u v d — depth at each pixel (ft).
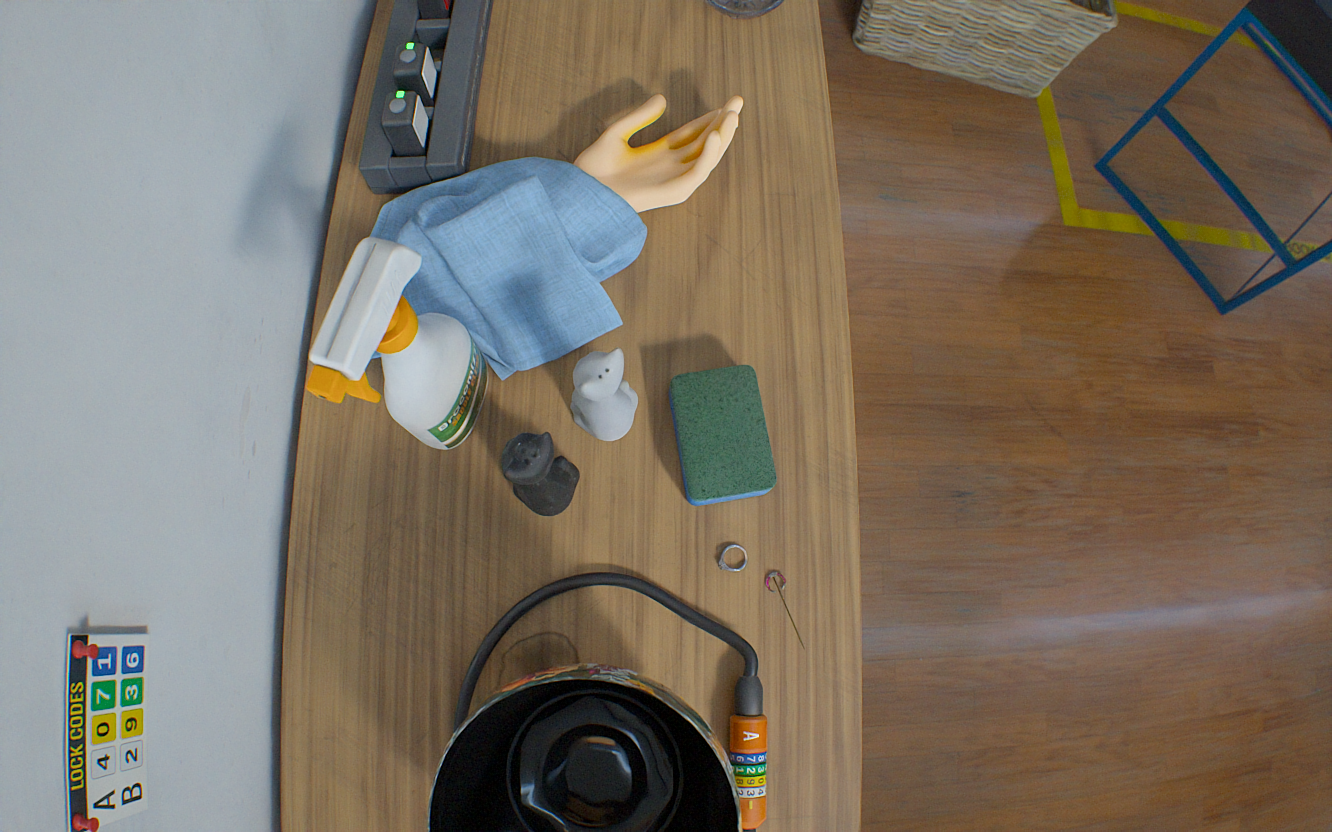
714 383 1.860
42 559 0.981
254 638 1.719
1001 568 4.817
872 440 4.997
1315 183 5.782
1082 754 4.520
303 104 1.911
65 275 1.032
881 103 5.655
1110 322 5.284
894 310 5.227
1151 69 5.948
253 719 1.678
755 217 2.089
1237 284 5.436
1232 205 5.630
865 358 5.133
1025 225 5.447
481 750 1.586
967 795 4.449
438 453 1.901
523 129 2.135
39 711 0.933
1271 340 5.329
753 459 1.819
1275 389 5.223
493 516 1.869
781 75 2.214
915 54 5.627
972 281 5.309
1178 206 5.584
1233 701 4.613
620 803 1.704
